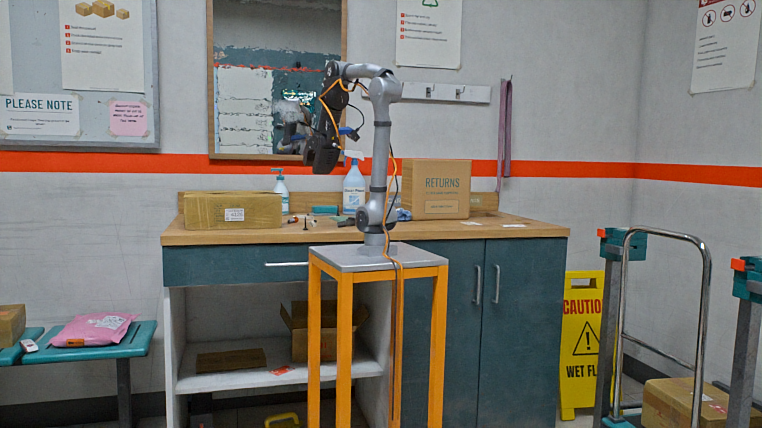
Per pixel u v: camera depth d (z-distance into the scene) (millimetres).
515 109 2500
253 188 2233
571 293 2362
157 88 2064
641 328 2677
